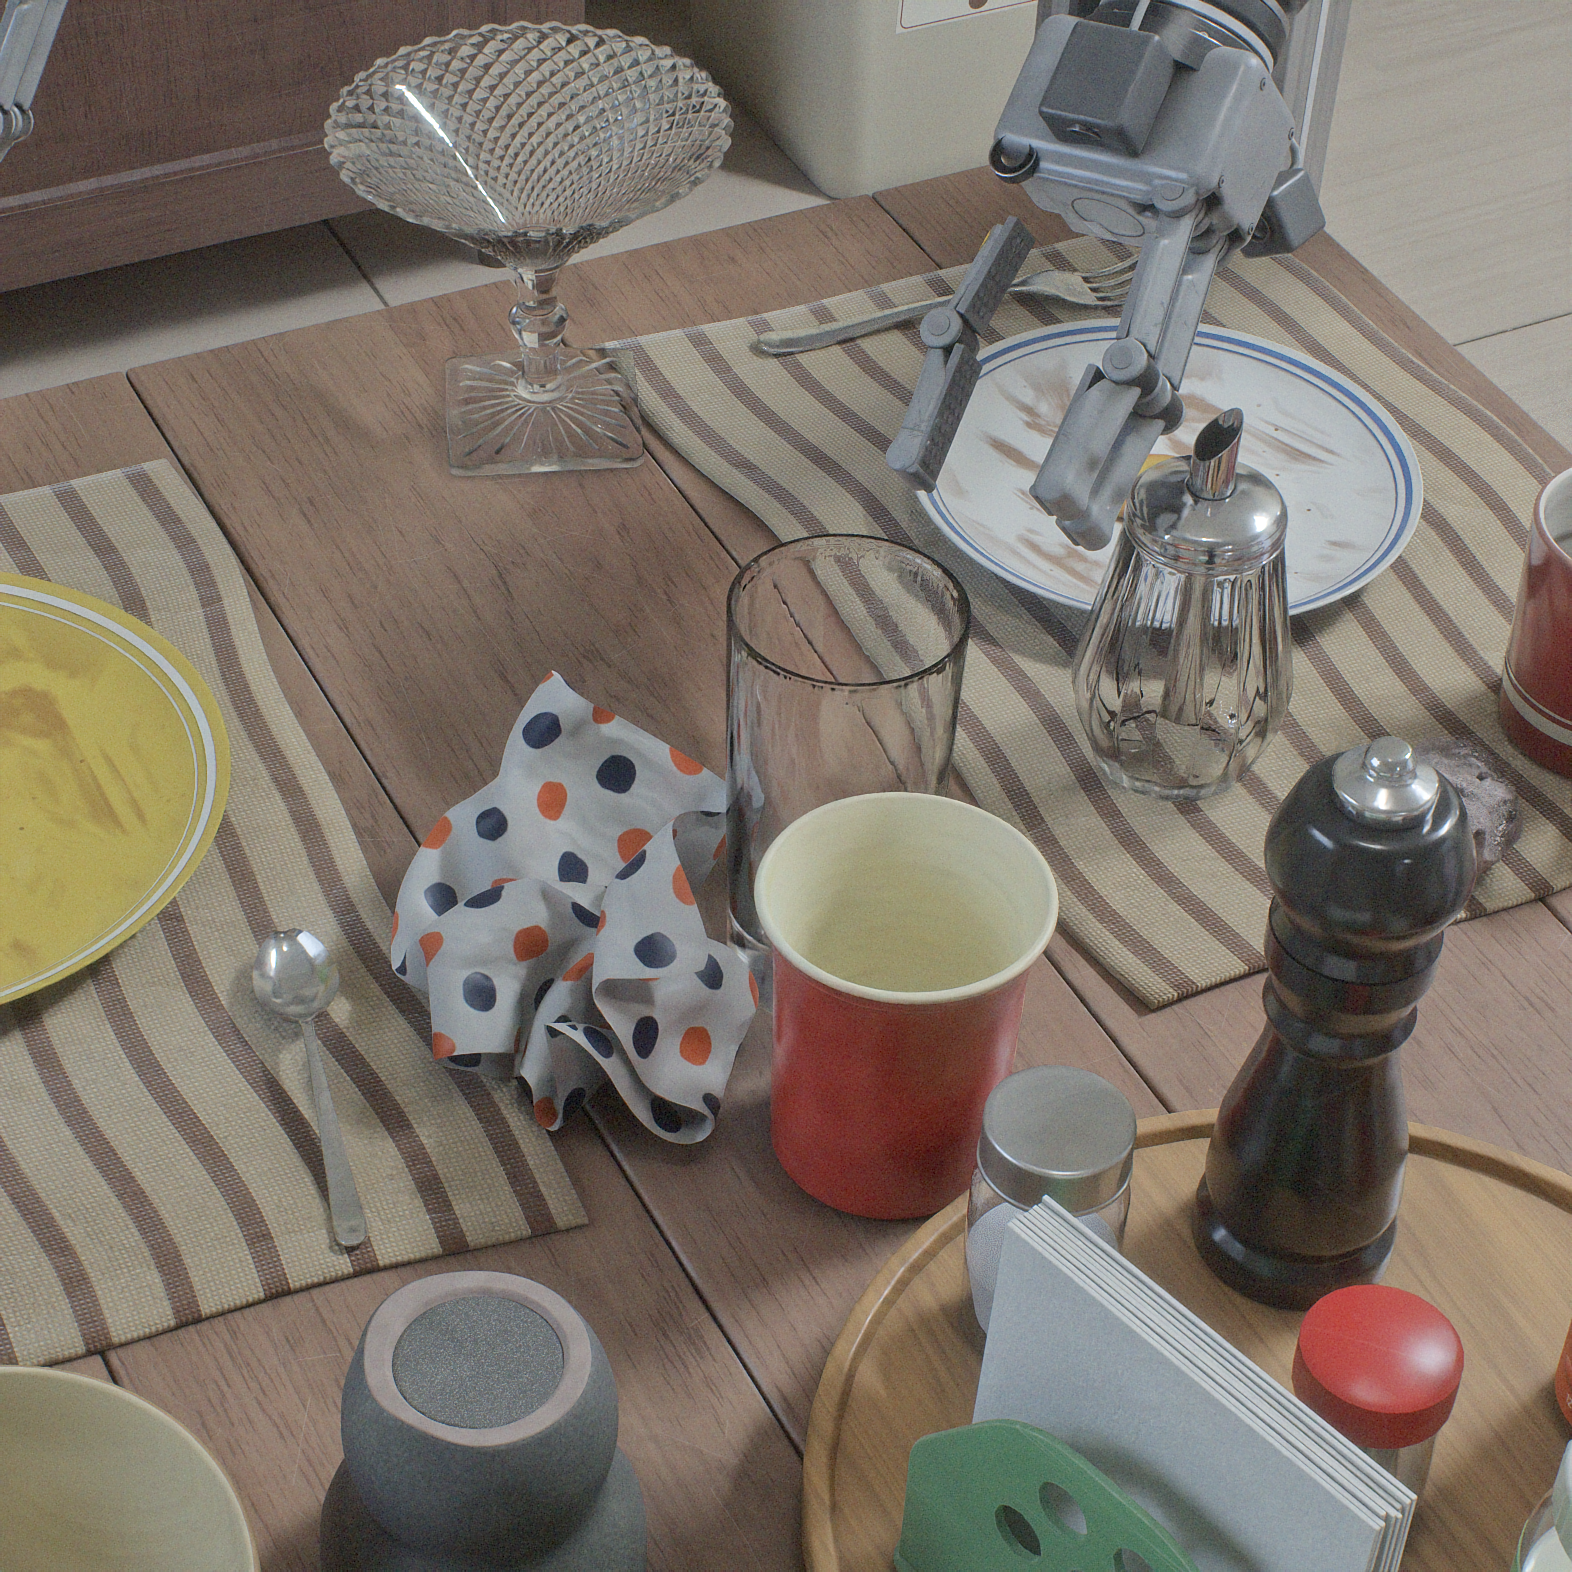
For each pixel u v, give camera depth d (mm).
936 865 1076
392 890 1185
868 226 1509
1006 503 1347
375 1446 901
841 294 1468
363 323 1437
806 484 1361
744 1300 1056
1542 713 1239
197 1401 1019
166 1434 931
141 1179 1080
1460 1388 1003
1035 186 1184
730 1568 983
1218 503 1164
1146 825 1222
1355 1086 975
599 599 1308
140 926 1134
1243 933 1181
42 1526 961
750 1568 984
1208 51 1143
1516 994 1170
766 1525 995
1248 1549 849
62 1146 1089
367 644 1282
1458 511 1367
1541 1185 1060
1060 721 1261
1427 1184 1062
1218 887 1199
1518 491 1377
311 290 2793
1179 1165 1063
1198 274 1157
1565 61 3154
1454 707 1279
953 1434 893
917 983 1106
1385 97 3093
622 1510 947
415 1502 899
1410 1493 814
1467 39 3177
